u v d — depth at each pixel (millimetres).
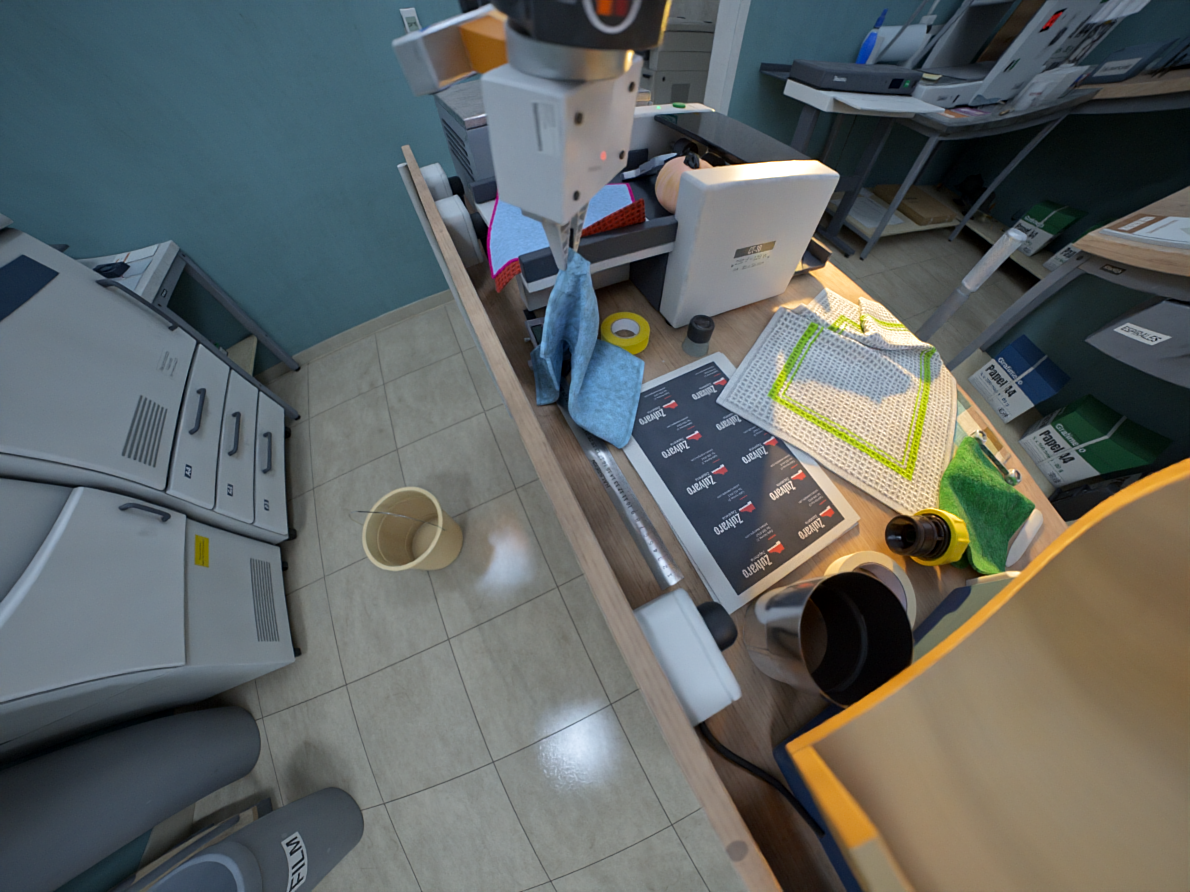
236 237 1001
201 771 690
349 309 1539
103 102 689
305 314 1431
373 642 1073
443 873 770
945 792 114
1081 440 966
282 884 531
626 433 378
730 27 1109
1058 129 1881
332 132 914
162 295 809
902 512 350
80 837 542
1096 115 1787
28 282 561
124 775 583
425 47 116
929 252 2178
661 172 348
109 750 591
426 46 116
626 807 879
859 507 357
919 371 441
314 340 1564
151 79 685
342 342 1657
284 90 770
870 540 341
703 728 265
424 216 656
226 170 837
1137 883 97
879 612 237
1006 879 101
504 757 938
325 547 1212
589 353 330
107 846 575
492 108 134
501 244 356
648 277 448
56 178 738
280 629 963
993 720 118
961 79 1294
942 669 134
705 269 375
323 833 665
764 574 324
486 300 500
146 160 756
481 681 1033
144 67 675
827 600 292
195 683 707
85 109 690
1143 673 109
